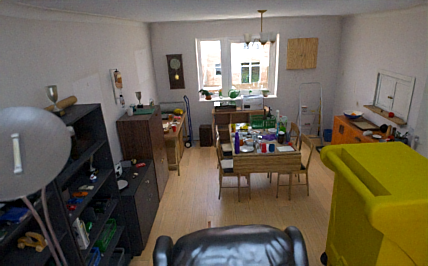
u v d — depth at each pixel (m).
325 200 3.631
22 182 0.780
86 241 1.948
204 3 2.281
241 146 3.520
